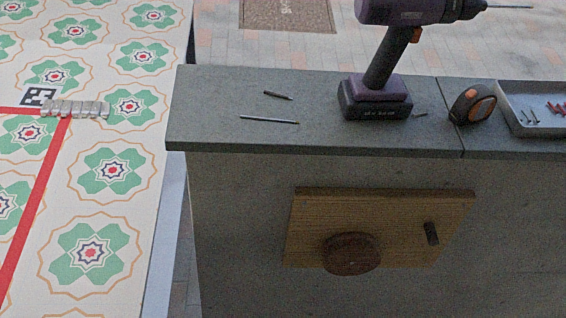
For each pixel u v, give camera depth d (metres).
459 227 1.032
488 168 0.878
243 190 0.889
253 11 3.250
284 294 1.241
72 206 1.033
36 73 1.307
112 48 1.414
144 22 1.519
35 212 1.014
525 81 0.892
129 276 0.939
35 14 1.489
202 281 1.161
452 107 0.822
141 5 1.583
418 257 1.074
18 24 1.446
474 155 0.800
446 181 0.902
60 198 1.044
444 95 0.880
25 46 1.380
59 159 1.116
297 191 0.878
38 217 1.007
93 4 1.558
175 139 0.739
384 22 0.673
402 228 0.975
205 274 1.134
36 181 1.067
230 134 0.758
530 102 0.887
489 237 1.072
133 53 1.408
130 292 0.917
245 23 3.143
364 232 0.978
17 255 0.944
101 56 1.384
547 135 0.822
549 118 0.861
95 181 1.084
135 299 0.909
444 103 0.864
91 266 0.945
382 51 0.734
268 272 1.143
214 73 0.855
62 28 1.455
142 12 1.556
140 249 0.980
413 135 0.799
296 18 3.246
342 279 1.193
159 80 1.339
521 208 0.987
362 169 0.860
